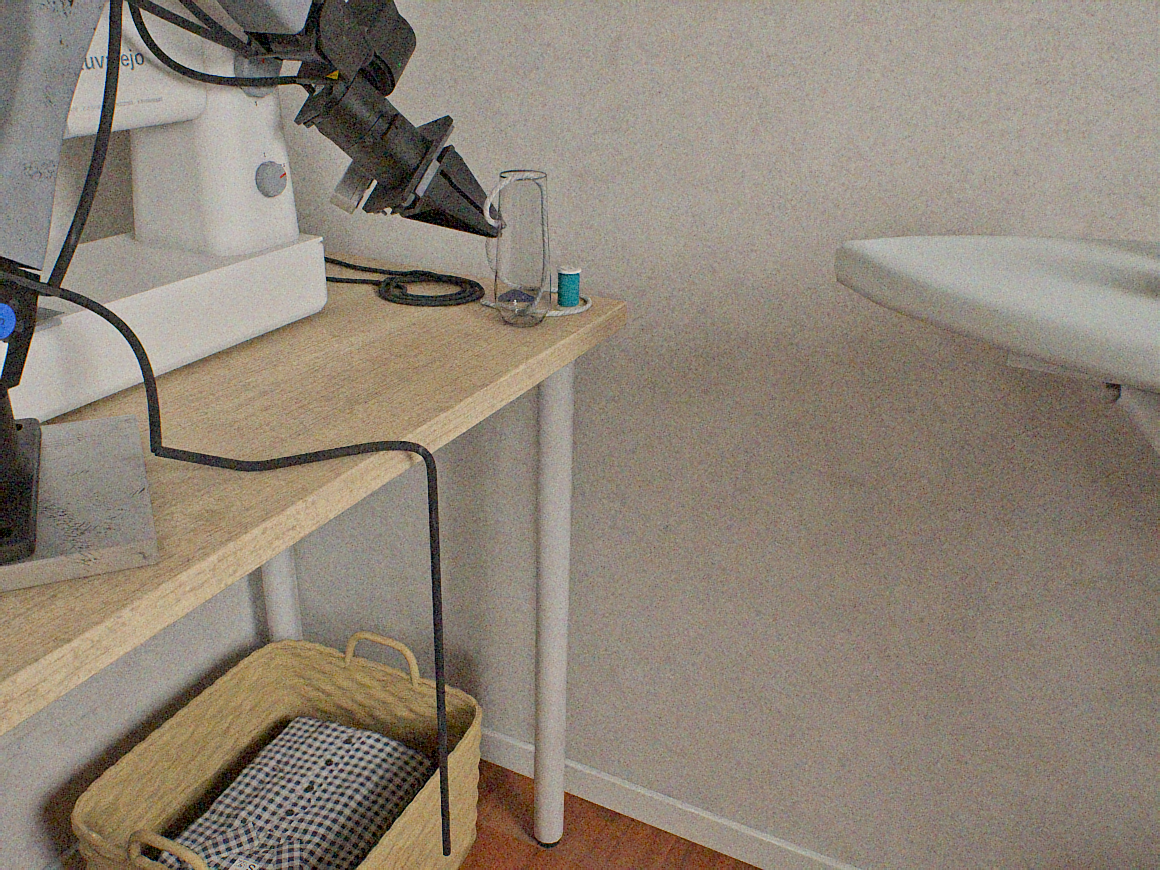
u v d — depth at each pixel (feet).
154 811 4.189
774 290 3.543
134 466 2.257
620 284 3.807
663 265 3.700
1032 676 3.631
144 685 4.489
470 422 2.821
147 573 1.968
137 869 3.602
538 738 4.335
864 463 3.626
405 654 4.477
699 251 3.617
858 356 3.493
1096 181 2.978
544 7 3.548
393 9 3.088
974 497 3.489
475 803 4.443
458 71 3.790
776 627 4.048
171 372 2.914
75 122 2.581
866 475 3.639
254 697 4.669
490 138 3.831
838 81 3.199
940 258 2.455
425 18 3.772
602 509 4.225
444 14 3.731
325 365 2.992
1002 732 3.765
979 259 2.455
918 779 4.006
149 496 2.177
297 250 3.223
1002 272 2.353
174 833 4.322
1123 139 2.909
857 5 3.096
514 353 3.121
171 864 3.906
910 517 3.621
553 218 3.834
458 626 4.866
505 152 3.824
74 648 1.772
